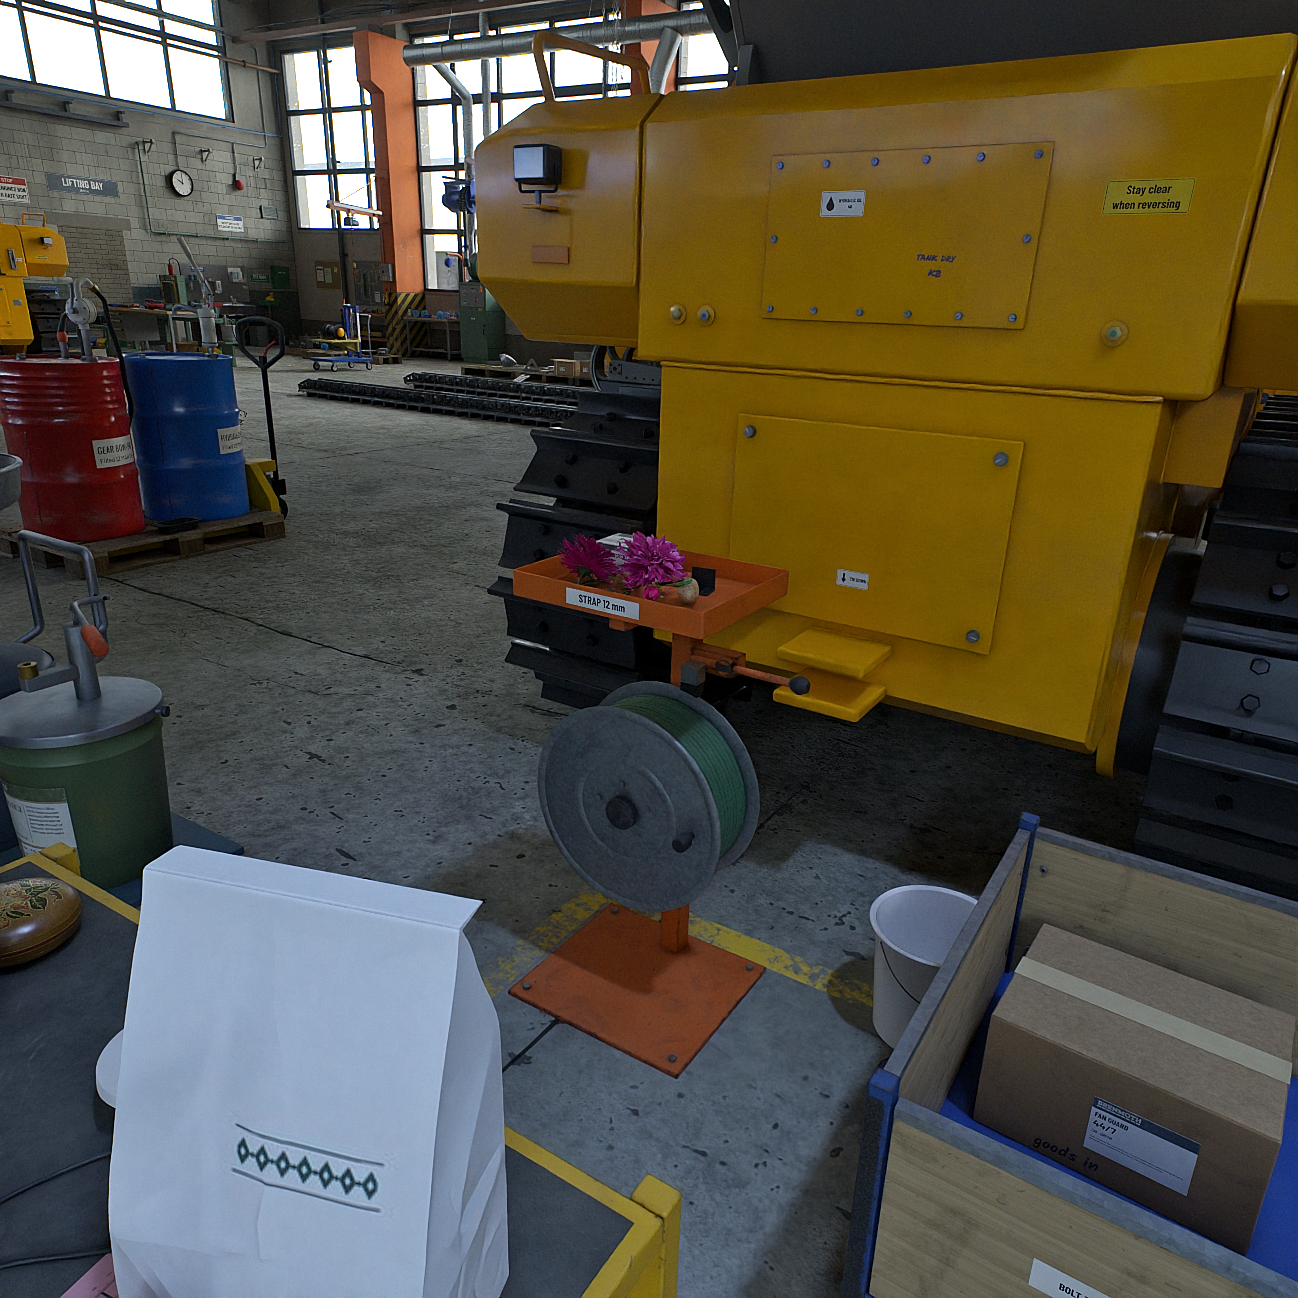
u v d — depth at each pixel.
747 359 2.338
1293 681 2.007
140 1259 0.519
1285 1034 1.409
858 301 2.150
